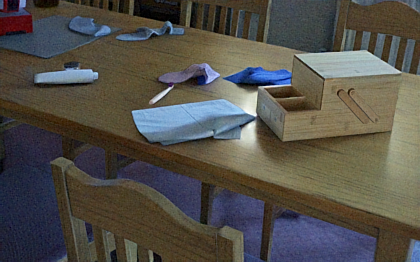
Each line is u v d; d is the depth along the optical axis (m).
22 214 1.597
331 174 1.276
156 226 0.971
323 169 1.293
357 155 1.356
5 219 1.575
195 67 1.717
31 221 1.573
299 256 2.276
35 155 2.870
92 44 1.950
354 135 1.446
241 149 1.358
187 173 1.382
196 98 1.601
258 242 2.342
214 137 1.398
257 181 1.251
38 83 1.644
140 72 1.750
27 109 1.514
